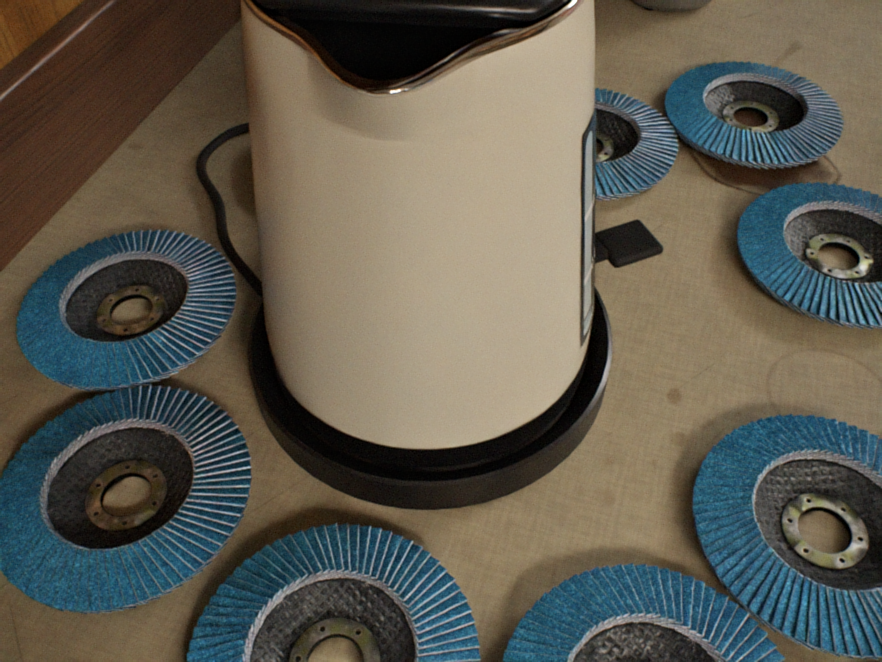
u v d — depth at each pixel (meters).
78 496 0.391
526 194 0.295
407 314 0.315
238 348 0.453
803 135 0.544
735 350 0.448
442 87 0.249
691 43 0.643
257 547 0.378
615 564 0.370
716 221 0.513
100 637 0.352
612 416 0.421
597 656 0.338
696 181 0.538
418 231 0.289
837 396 0.428
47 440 0.400
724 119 0.573
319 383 0.363
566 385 0.389
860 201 0.502
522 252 0.311
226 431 0.403
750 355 0.445
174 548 0.363
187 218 0.521
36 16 0.503
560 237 0.322
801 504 0.383
